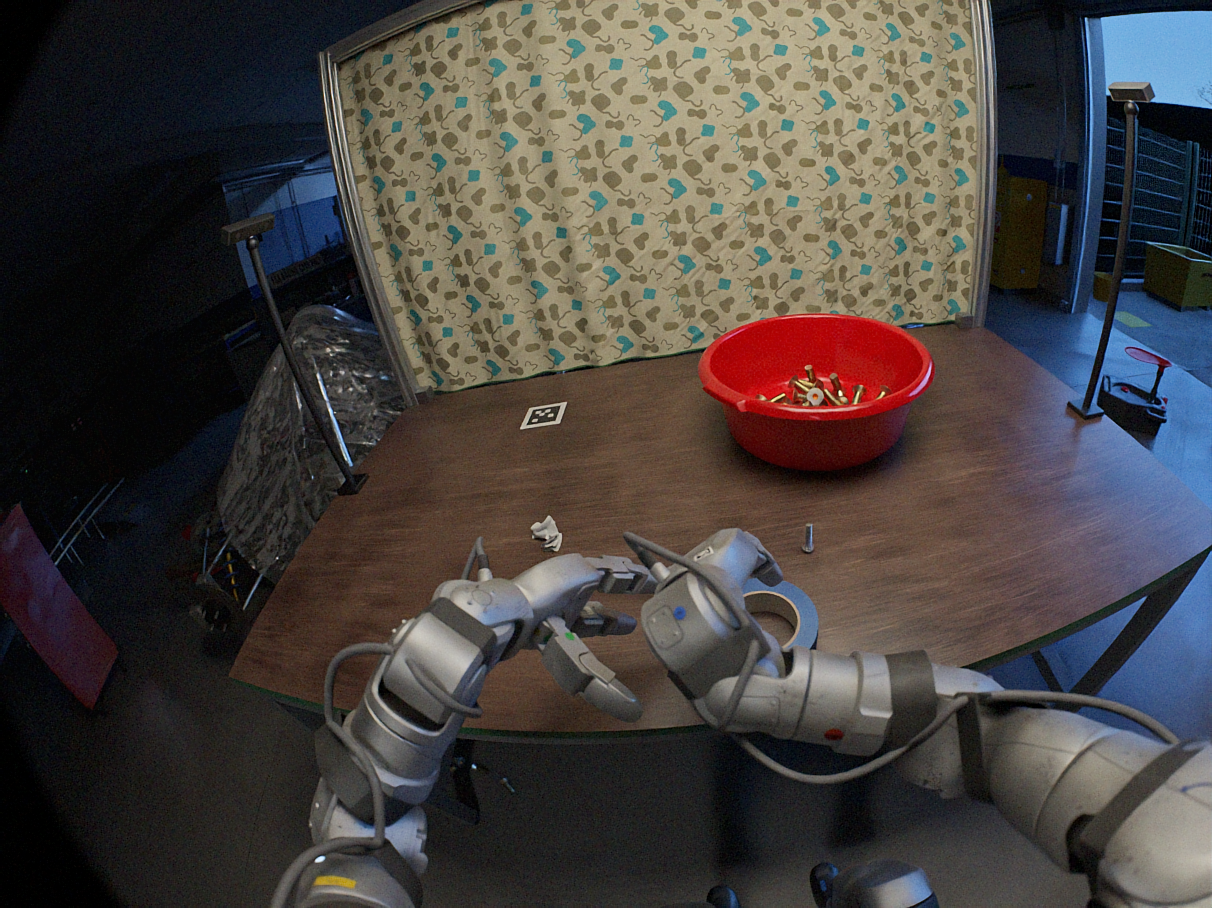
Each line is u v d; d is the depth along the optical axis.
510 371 1.120
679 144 0.902
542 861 0.734
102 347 3.260
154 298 3.380
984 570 0.499
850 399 0.874
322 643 0.452
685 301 1.094
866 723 0.213
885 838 0.745
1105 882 0.060
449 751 0.825
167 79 1.080
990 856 0.631
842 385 0.923
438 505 0.715
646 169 0.920
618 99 0.831
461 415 0.999
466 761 0.958
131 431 3.950
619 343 1.132
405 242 0.909
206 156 2.786
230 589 1.085
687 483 0.716
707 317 1.120
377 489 0.768
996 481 0.631
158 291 3.361
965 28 0.766
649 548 0.292
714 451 0.781
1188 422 1.836
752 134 0.896
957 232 1.057
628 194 0.942
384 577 0.569
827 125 0.900
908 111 0.892
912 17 0.764
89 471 2.887
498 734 0.390
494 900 0.617
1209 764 0.064
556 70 0.776
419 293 0.977
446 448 0.877
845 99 0.869
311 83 3.083
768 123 0.887
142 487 2.377
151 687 0.764
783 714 0.223
